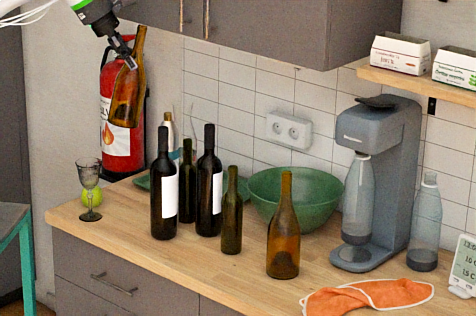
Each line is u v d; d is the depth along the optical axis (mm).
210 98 3299
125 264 2898
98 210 3056
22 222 3181
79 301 3097
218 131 3318
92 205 3065
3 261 4100
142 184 3193
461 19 2639
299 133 3046
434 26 2697
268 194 3045
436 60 2470
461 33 2651
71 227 2980
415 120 2702
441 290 2659
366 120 2581
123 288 2935
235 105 3236
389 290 2602
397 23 2743
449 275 2734
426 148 2812
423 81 2490
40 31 3786
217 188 2851
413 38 2559
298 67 2660
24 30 3847
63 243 3065
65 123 3845
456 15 2645
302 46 2554
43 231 4140
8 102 3900
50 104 3872
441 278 2718
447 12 2660
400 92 2816
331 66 2553
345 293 2582
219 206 2880
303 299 2598
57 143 3912
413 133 2713
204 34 2761
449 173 2787
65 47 3717
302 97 3048
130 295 2852
